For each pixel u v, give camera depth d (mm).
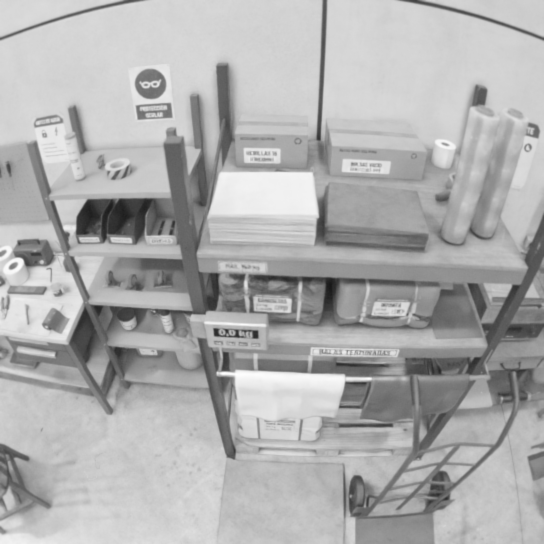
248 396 1730
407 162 1638
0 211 2300
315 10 1516
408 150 1600
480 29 1462
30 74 1690
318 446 2384
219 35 1616
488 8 1372
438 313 1727
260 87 1789
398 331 1663
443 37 1531
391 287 1523
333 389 1649
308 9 1515
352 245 1355
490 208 1309
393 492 2271
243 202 1334
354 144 1615
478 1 1359
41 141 1980
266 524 2102
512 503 2088
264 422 2237
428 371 2684
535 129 1768
